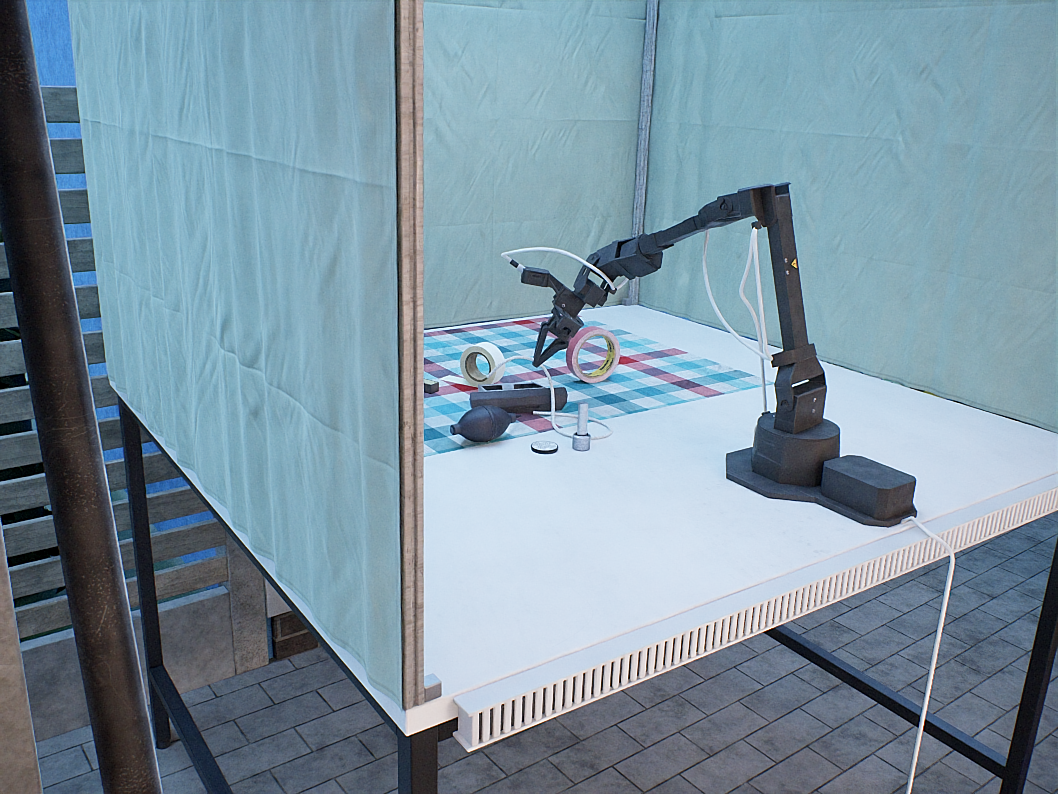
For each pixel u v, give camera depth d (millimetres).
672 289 2499
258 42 936
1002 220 1745
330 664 2482
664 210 2479
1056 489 1487
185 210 1234
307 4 824
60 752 2125
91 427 405
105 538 407
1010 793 1849
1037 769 2170
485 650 1003
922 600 2889
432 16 2087
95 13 1492
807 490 1409
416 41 727
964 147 1789
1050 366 1713
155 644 2067
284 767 2105
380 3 727
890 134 1910
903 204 1908
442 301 2295
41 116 393
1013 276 1742
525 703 949
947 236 1844
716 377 1975
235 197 1056
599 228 2503
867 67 1928
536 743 2209
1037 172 1679
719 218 1434
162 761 2109
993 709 2381
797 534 1289
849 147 1991
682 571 1181
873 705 2384
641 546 1242
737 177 2259
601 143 2433
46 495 2023
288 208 940
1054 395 1710
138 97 1353
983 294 1798
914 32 1832
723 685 2447
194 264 1244
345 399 898
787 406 1417
